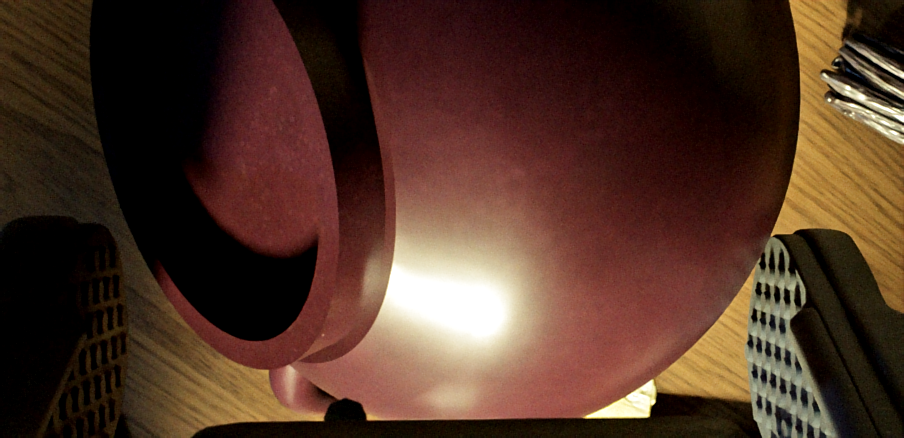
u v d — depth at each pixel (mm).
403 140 125
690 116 131
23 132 498
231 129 145
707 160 134
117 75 151
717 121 134
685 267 138
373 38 124
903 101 469
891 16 487
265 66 137
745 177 140
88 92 496
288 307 147
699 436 68
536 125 125
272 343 140
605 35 125
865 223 495
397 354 139
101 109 153
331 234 125
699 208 135
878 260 497
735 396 503
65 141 498
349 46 125
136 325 504
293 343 137
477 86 124
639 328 140
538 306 133
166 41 150
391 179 126
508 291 132
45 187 500
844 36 488
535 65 124
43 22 493
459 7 123
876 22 488
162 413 508
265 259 148
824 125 492
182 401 507
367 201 126
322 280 129
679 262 137
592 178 127
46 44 494
